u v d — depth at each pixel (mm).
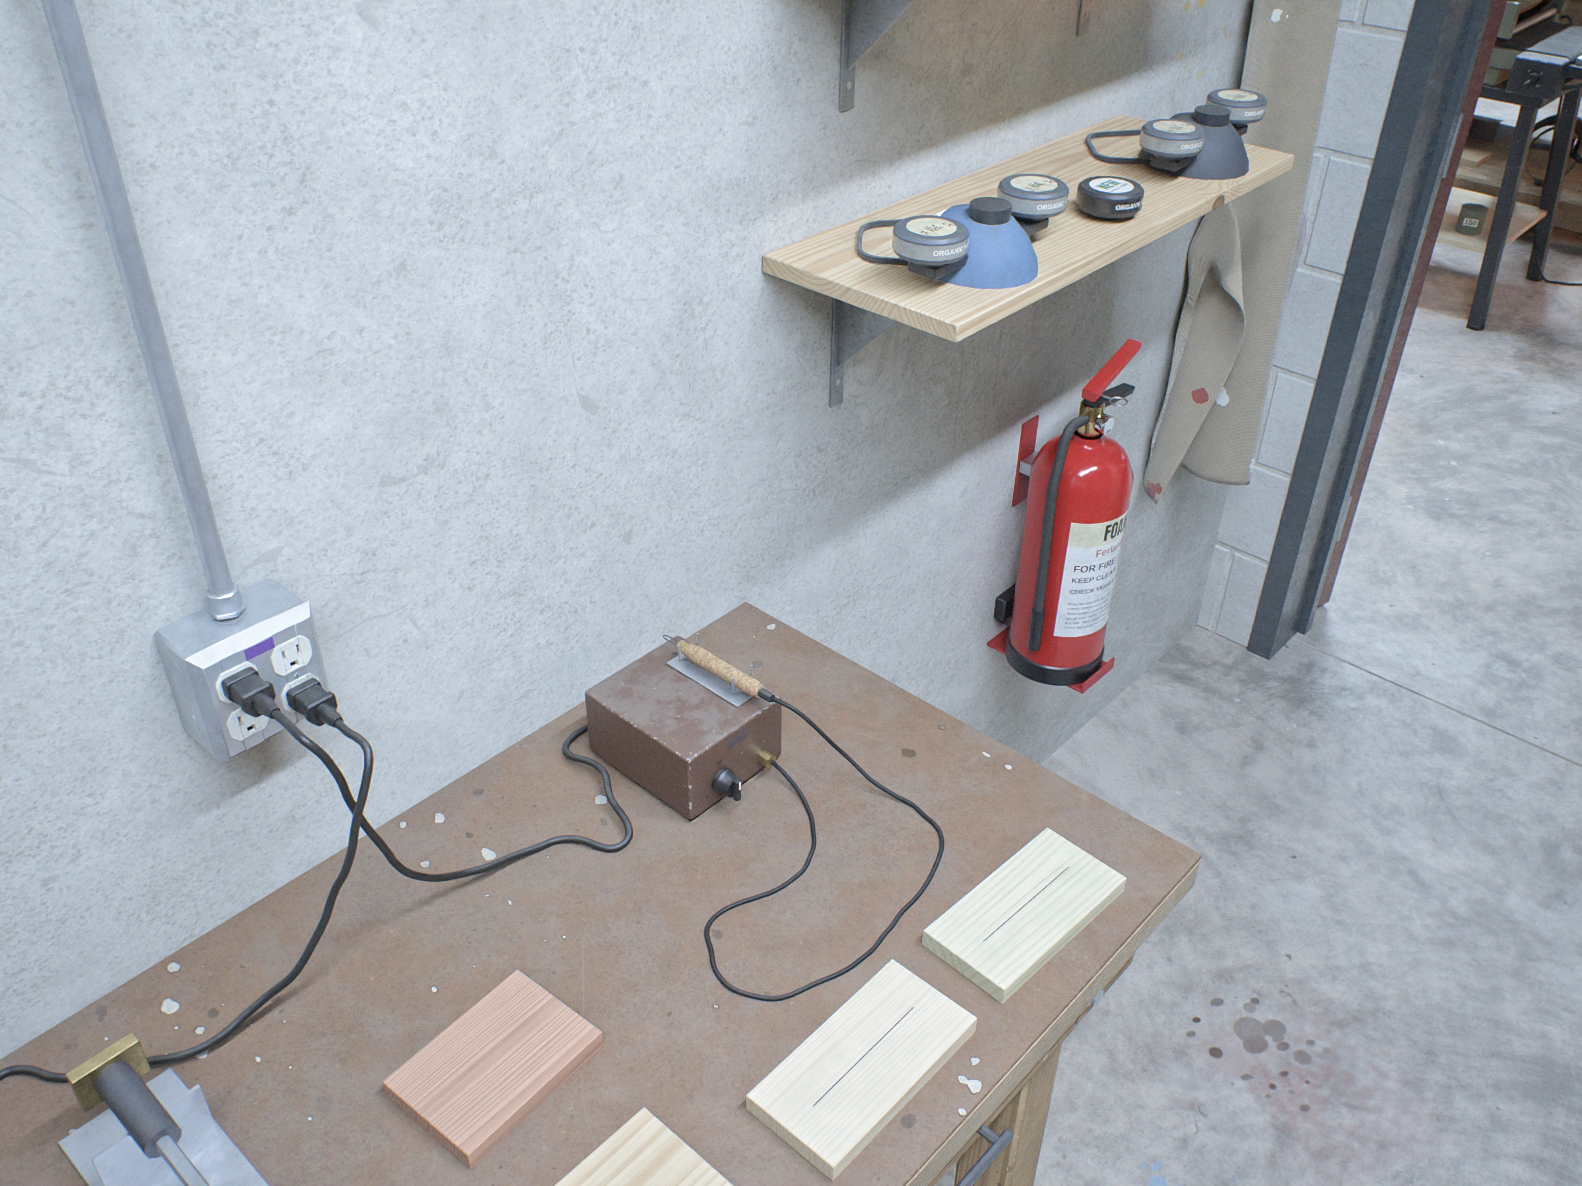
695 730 1297
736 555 1572
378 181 1034
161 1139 951
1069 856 1259
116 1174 967
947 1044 1090
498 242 1141
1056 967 1178
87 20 840
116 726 1053
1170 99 1912
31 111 837
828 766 1382
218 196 946
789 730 1427
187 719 1077
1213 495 2687
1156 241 2056
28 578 954
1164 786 2521
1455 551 3185
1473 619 2964
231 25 906
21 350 889
